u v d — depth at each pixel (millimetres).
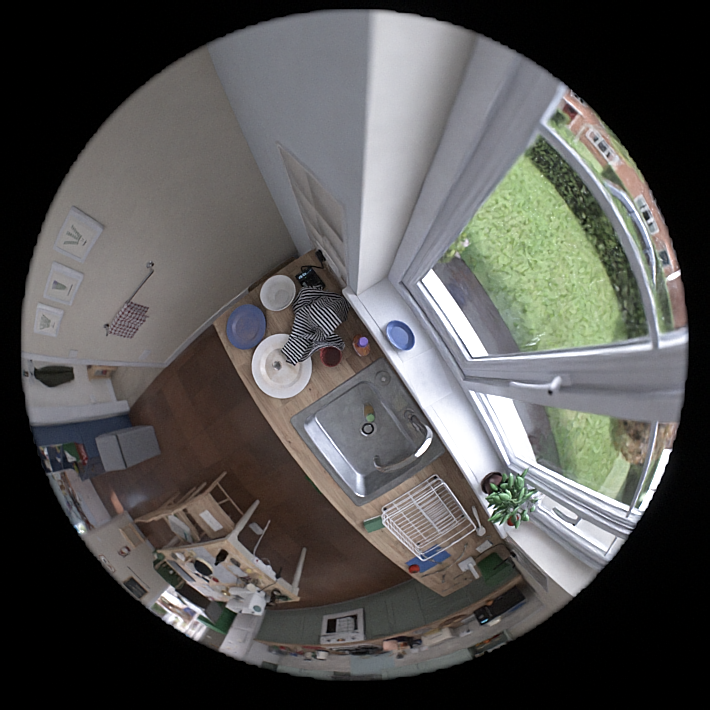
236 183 834
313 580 1610
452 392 751
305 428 905
